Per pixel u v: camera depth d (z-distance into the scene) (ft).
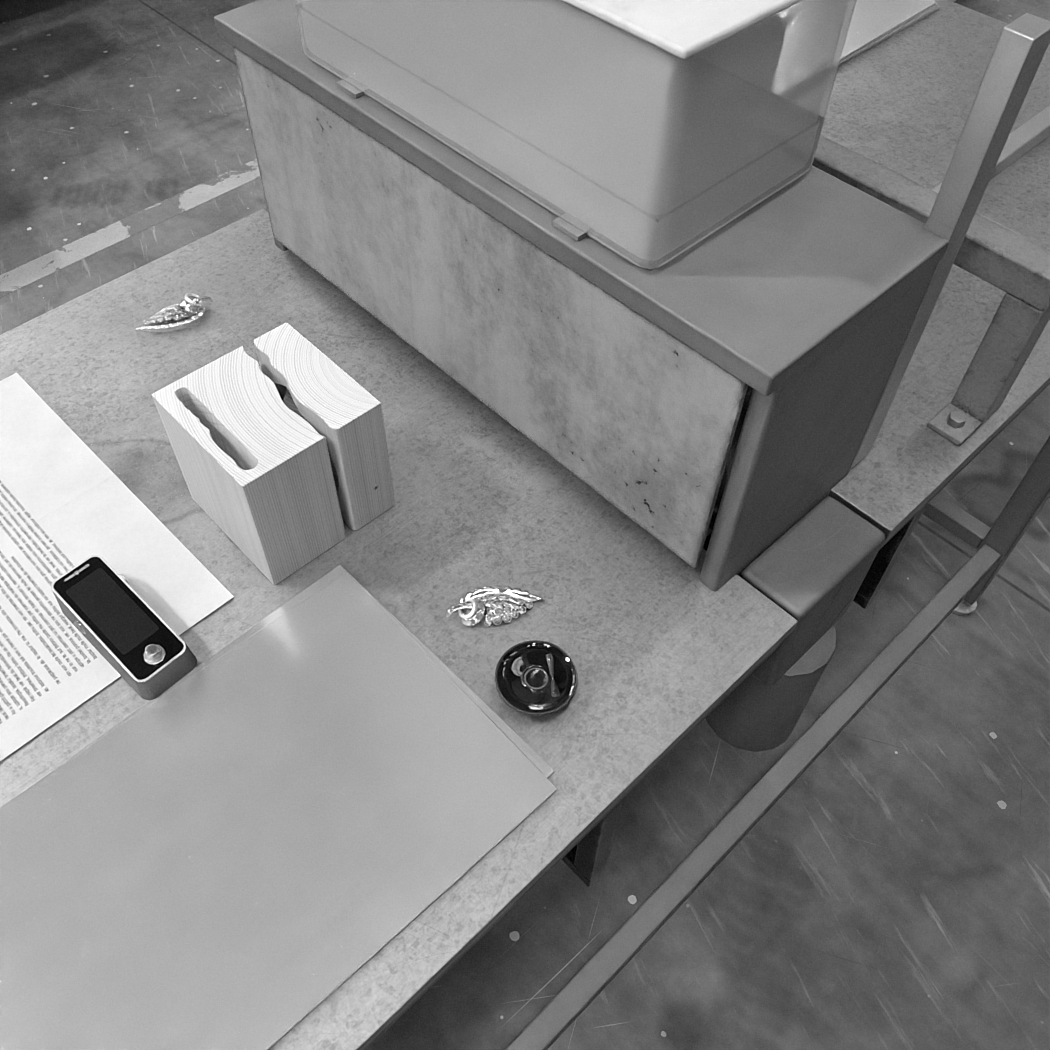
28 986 1.603
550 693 1.912
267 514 1.946
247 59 2.314
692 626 2.065
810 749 4.308
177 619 2.049
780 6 1.494
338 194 2.344
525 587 2.118
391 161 2.093
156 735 1.879
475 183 1.903
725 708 2.607
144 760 1.848
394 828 1.776
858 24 3.663
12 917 1.668
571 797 1.831
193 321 2.608
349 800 1.807
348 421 1.954
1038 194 3.049
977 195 1.772
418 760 1.856
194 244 2.831
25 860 1.728
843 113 3.318
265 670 1.969
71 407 2.424
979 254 2.180
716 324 1.661
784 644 2.181
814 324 1.664
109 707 1.928
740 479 1.840
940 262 1.853
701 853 4.018
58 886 1.702
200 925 1.668
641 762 1.876
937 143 3.216
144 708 1.921
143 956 1.635
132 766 1.840
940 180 3.084
